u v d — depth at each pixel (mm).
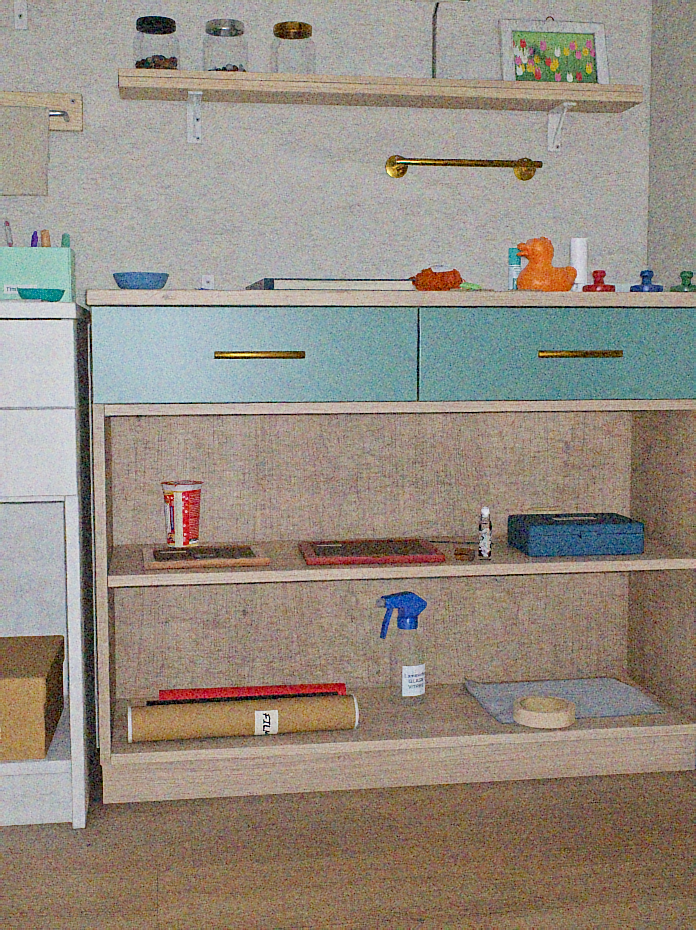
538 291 1825
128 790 1852
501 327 1825
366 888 1558
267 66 2063
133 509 2075
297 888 1558
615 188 2174
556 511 2108
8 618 2055
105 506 1777
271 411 1803
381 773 1911
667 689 2061
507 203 2147
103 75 2023
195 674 2116
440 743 1887
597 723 1955
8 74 2000
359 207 2108
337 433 2117
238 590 2115
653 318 1860
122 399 1750
